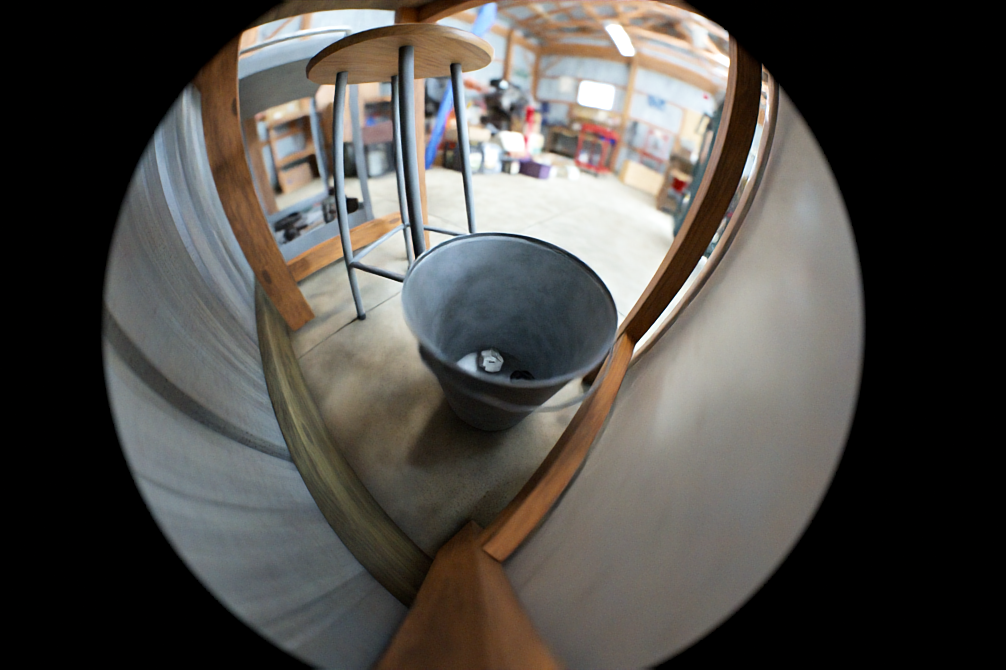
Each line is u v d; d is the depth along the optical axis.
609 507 0.127
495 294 0.420
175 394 0.060
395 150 0.397
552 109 4.153
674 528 0.055
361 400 0.432
